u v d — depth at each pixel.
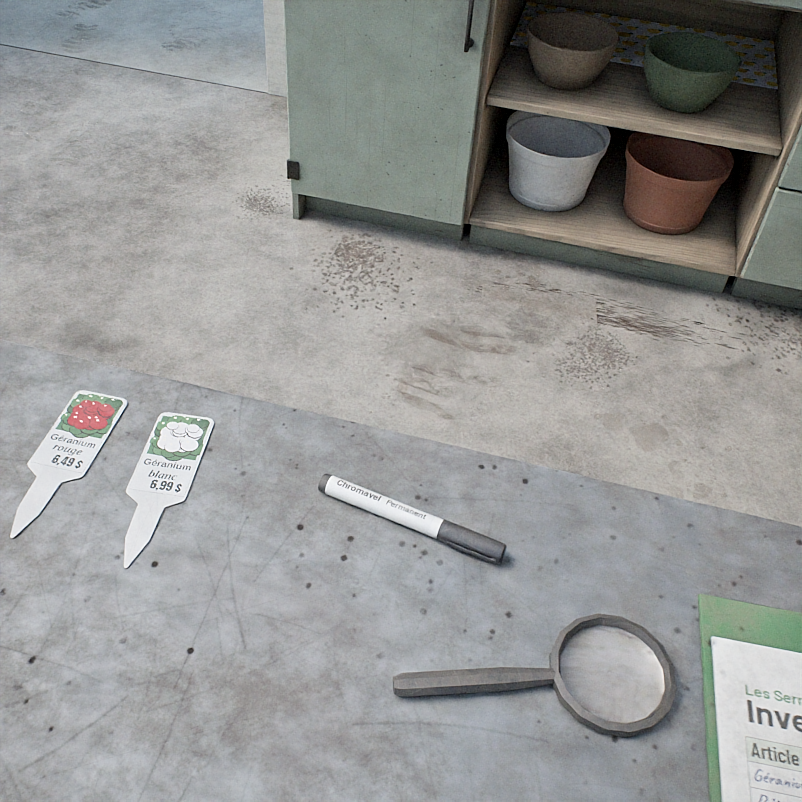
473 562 0.588
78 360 0.699
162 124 2.664
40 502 0.601
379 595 0.567
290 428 0.661
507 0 2.016
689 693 0.532
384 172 2.169
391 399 1.920
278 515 0.606
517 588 0.576
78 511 0.599
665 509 0.628
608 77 2.113
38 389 0.675
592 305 2.179
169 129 2.646
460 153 2.081
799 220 1.979
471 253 2.300
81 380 0.684
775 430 1.918
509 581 0.579
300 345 2.023
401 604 0.563
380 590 0.569
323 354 2.006
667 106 1.996
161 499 0.608
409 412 1.896
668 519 0.622
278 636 0.543
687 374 2.026
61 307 2.068
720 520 0.624
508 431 1.873
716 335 2.127
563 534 0.608
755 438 1.898
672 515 0.624
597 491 0.636
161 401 0.673
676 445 1.872
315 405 1.895
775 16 2.269
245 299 2.124
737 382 2.017
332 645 0.541
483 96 1.993
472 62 1.924
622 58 2.186
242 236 2.297
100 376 0.688
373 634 0.547
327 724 0.506
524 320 2.126
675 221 2.181
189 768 0.485
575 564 0.591
